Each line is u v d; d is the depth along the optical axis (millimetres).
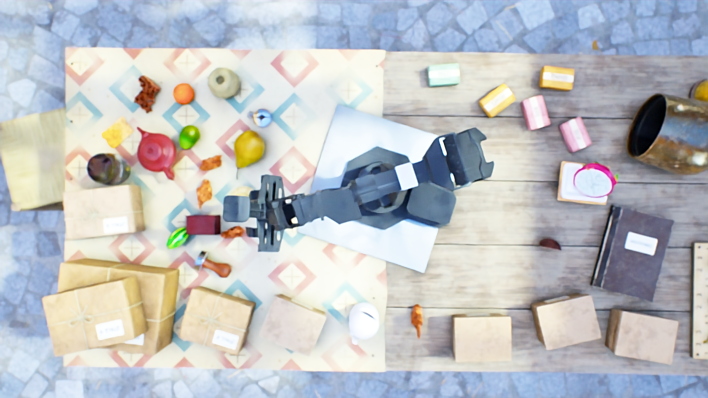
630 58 1333
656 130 1310
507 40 2111
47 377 2144
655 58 1333
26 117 1693
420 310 1336
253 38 2118
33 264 2139
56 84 2127
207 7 2121
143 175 1345
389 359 1347
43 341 2141
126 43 2123
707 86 1291
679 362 1342
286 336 1277
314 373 2136
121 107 1343
